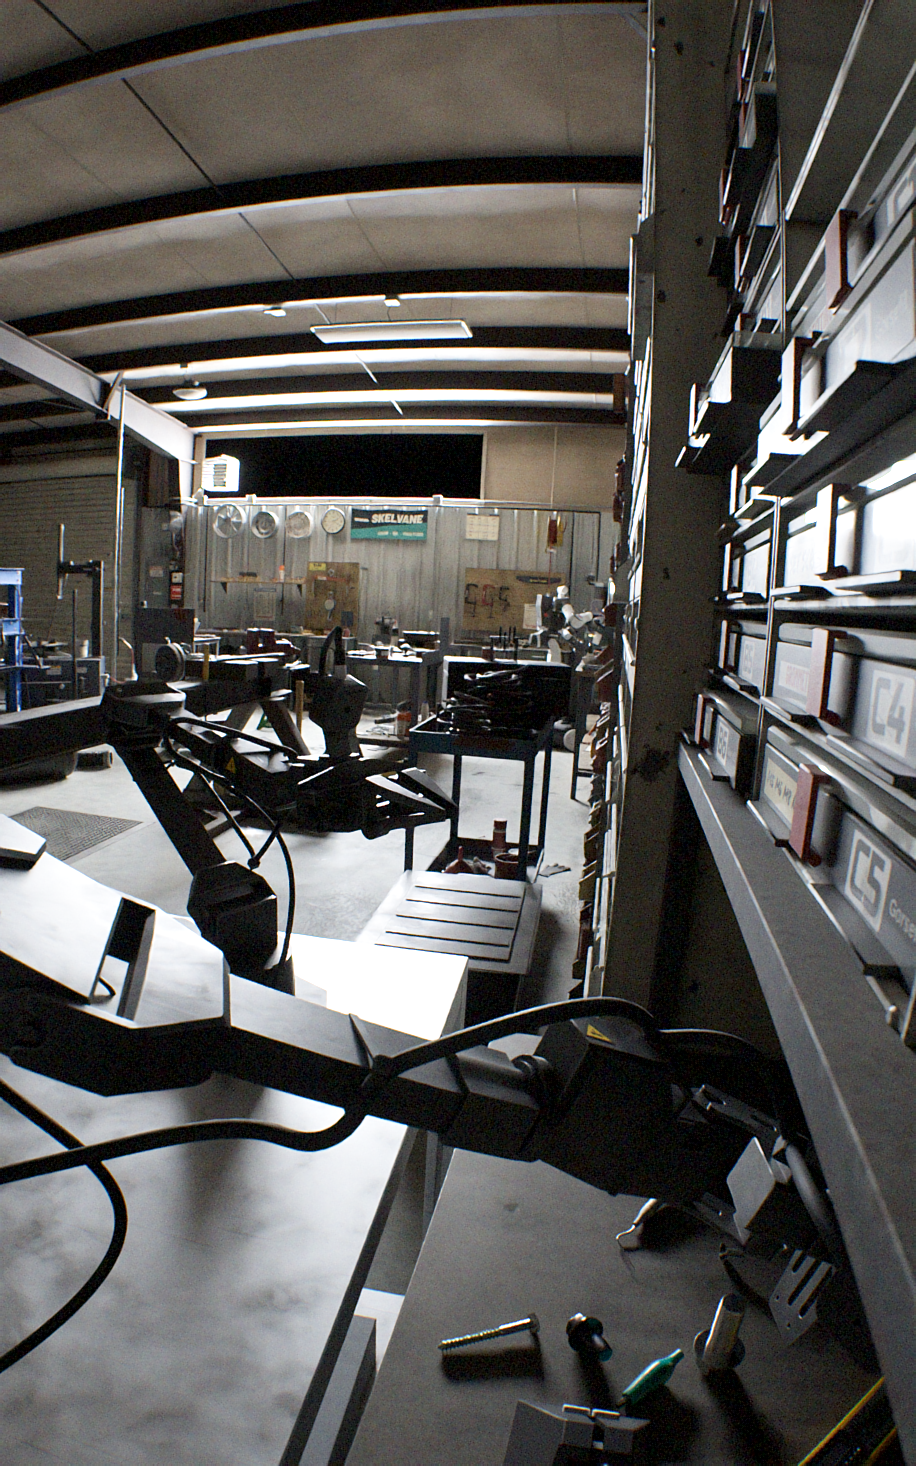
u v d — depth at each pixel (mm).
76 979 232
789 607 385
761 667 460
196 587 9965
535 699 3453
